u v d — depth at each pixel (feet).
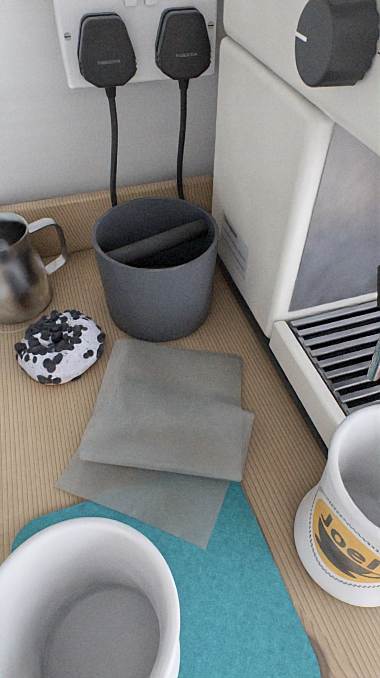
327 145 0.953
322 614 0.989
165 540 1.073
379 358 0.944
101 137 1.645
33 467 1.210
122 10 1.274
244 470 1.212
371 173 1.039
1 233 1.538
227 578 1.020
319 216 1.086
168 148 1.756
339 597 0.978
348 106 0.790
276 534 1.102
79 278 1.725
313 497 0.990
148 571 0.709
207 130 1.752
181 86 1.426
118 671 0.885
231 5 1.130
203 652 0.927
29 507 1.139
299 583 1.030
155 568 0.677
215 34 1.395
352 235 1.171
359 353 1.257
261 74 1.071
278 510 1.141
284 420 1.317
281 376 1.362
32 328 1.414
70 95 1.512
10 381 1.398
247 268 1.431
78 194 1.699
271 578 1.021
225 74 1.258
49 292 1.609
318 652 0.943
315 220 1.092
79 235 1.778
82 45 1.250
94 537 0.730
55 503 1.146
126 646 0.912
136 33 1.325
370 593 0.928
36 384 1.392
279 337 1.310
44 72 1.441
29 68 1.420
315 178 1.006
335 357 1.247
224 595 0.997
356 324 1.447
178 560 1.044
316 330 1.314
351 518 0.758
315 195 1.041
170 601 0.642
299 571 1.047
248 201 1.304
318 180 1.013
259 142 1.151
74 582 0.840
